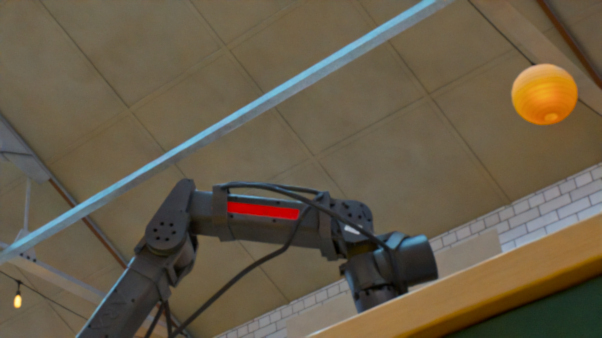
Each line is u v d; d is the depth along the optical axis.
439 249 8.240
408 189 8.196
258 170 8.572
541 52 6.669
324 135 8.222
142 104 8.643
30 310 10.161
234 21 8.025
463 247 8.087
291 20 7.866
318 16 7.779
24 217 8.836
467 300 0.902
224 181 8.732
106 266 9.589
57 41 8.641
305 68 8.010
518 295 0.879
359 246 1.455
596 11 7.093
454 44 7.533
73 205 9.314
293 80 6.845
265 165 8.528
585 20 7.150
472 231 8.098
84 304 9.897
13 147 9.095
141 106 8.662
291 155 8.404
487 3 6.349
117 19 8.357
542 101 5.777
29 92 8.973
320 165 8.351
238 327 9.395
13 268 9.978
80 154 9.098
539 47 6.635
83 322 10.009
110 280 9.651
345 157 8.250
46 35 8.649
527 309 0.882
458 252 8.099
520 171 7.816
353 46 6.586
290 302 9.084
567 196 7.654
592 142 7.529
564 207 7.632
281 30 7.930
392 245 1.415
